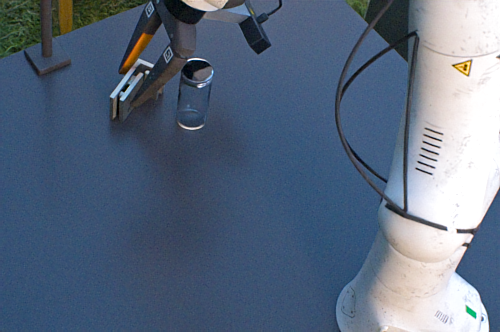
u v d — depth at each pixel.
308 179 1.449
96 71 1.529
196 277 1.312
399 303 1.184
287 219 1.396
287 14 1.678
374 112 1.557
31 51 1.522
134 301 1.274
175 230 1.356
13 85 1.486
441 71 0.905
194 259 1.330
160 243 1.339
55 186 1.375
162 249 1.333
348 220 1.410
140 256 1.321
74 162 1.407
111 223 1.348
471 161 0.954
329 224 1.401
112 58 1.552
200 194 1.403
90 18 2.631
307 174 1.455
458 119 0.933
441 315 1.208
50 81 1.502
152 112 1.490
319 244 1.376
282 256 1.354
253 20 1.421
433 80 0.919
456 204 0.960
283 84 1.568
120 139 1.447
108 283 1.286
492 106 0.932
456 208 0.961
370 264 1.197
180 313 1.273
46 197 1.360
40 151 1.411
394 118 1.555
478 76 0.900
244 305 1.294
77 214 1.349
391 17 2.428
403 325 1.205
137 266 1.310
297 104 1.544
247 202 1.406
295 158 1.471
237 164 1.448
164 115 1.490
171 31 1.366
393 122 1.549
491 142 0.956
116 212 1.361
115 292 1.278
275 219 1.393
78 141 1.433
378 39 1.671
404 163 0.937
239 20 1.426
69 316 1.245
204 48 1.595
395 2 2.390
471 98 0.917
